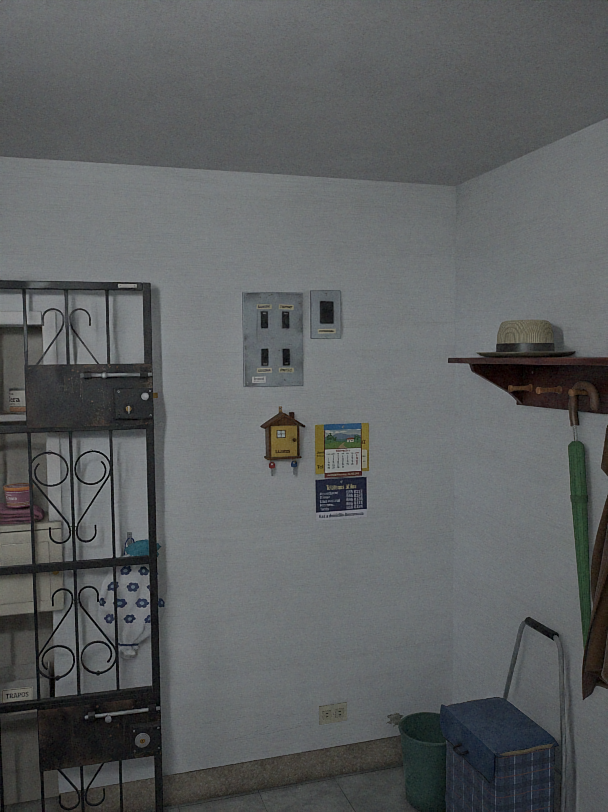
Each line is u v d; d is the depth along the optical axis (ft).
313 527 9.071
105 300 8.171
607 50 5.172
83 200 8.033
